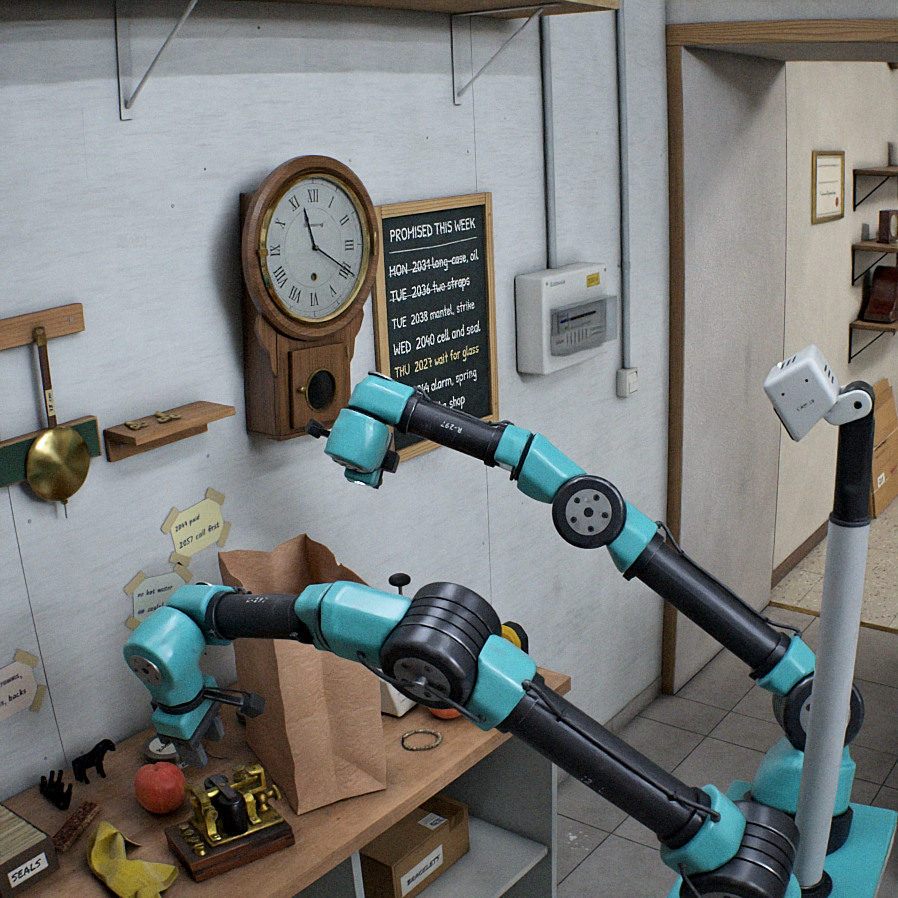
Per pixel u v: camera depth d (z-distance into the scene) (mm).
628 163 2875
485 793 2158
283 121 1877
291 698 1516
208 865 1420
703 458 3433
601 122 2734
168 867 1418
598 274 2666
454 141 2271
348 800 1611
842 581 1252
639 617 3351
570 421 2828
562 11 2198
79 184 1562
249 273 1743
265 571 1701
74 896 1367
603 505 1563
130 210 1649
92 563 1696
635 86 2849
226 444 1897
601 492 1565
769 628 1566
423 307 2264
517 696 1134
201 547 1882
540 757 2033
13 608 1580
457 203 2286
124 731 1792
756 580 4023
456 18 2200
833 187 4262
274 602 1252
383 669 1158
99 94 1558
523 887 2168
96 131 1568
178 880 1415
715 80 3133
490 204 2380
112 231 1628
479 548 2582
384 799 1612
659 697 3551
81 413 1638
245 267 1743
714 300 3327
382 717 1853
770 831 1192
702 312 3268
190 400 1815
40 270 1534
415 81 2140
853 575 1247
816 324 4301
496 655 1144
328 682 1556
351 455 1608
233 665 1988
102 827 1434
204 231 1779
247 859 1456
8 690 1585
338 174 1869
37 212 1511
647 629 3414
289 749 1544
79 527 1665
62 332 1566
